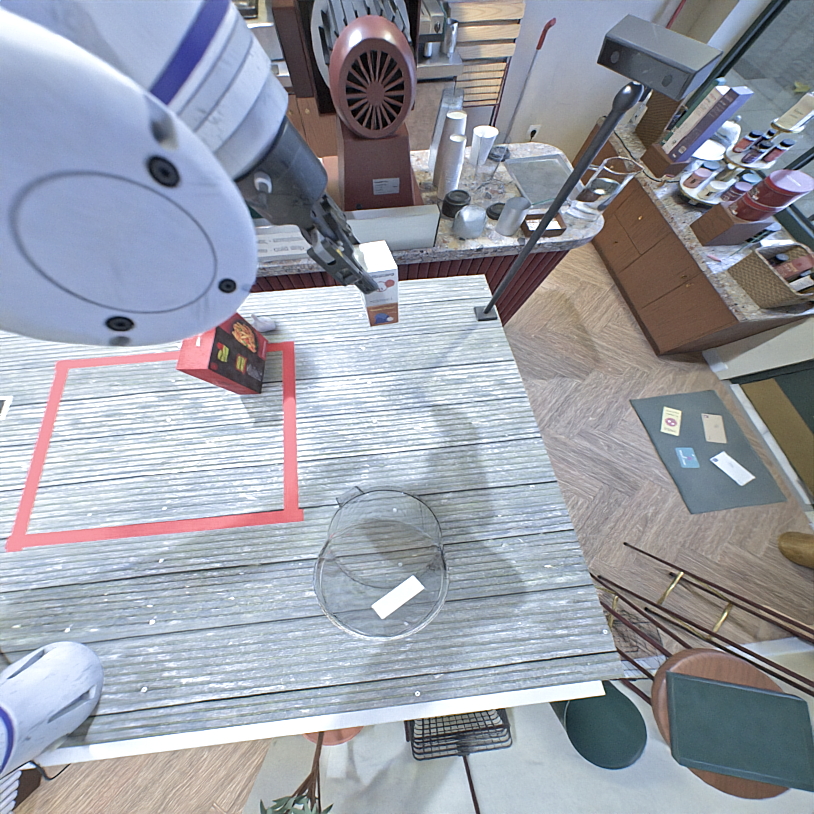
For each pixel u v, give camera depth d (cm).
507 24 141.3
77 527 60.1
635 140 167.4
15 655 52.6
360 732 103.7
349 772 90.8
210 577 56.8
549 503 61.4
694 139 138.2
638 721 86.6
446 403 69.4
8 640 53.4
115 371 72.8
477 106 167.5
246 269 11.5
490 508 61.1
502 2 134.7
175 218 8.4
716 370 167.2
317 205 24.7
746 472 147.9
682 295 147.9
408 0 56.6
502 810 77.3
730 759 58.1
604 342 176.2
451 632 53.6
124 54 12.7
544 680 51.1
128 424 67.9
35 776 108.7
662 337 161.8
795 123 113.8
